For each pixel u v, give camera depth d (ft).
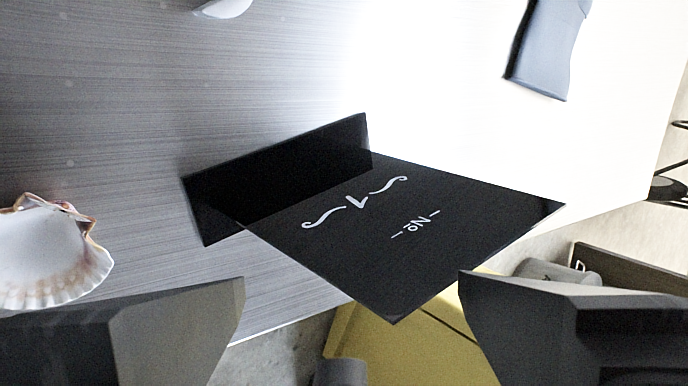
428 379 4.419
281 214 0.967
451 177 1.011
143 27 0.894
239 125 1.058
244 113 1.058
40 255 0.882
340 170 1.136
